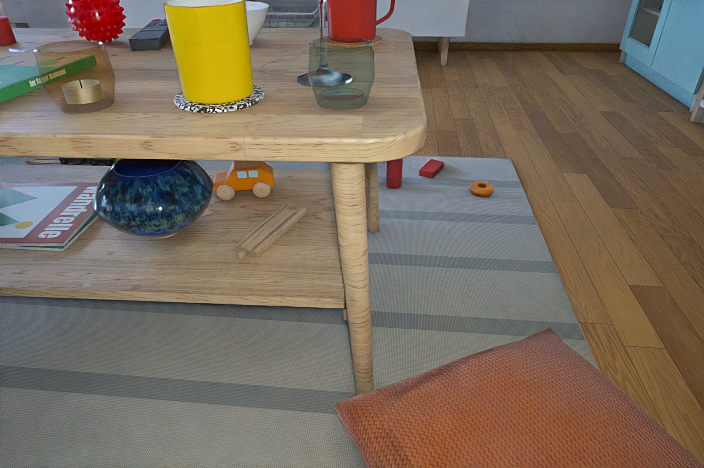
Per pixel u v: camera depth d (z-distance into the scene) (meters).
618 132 1.576
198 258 0.734
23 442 0.653
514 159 1.412
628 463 0.493
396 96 0.551
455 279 0.935
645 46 2.048
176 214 0.706
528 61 2.367
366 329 0.635
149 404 0.702
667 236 1.063
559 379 0.580
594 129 1.601
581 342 0.793
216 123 0.485
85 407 0.699
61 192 0.899
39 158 1.417
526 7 2.452
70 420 0.681
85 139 0.465
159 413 0.689
